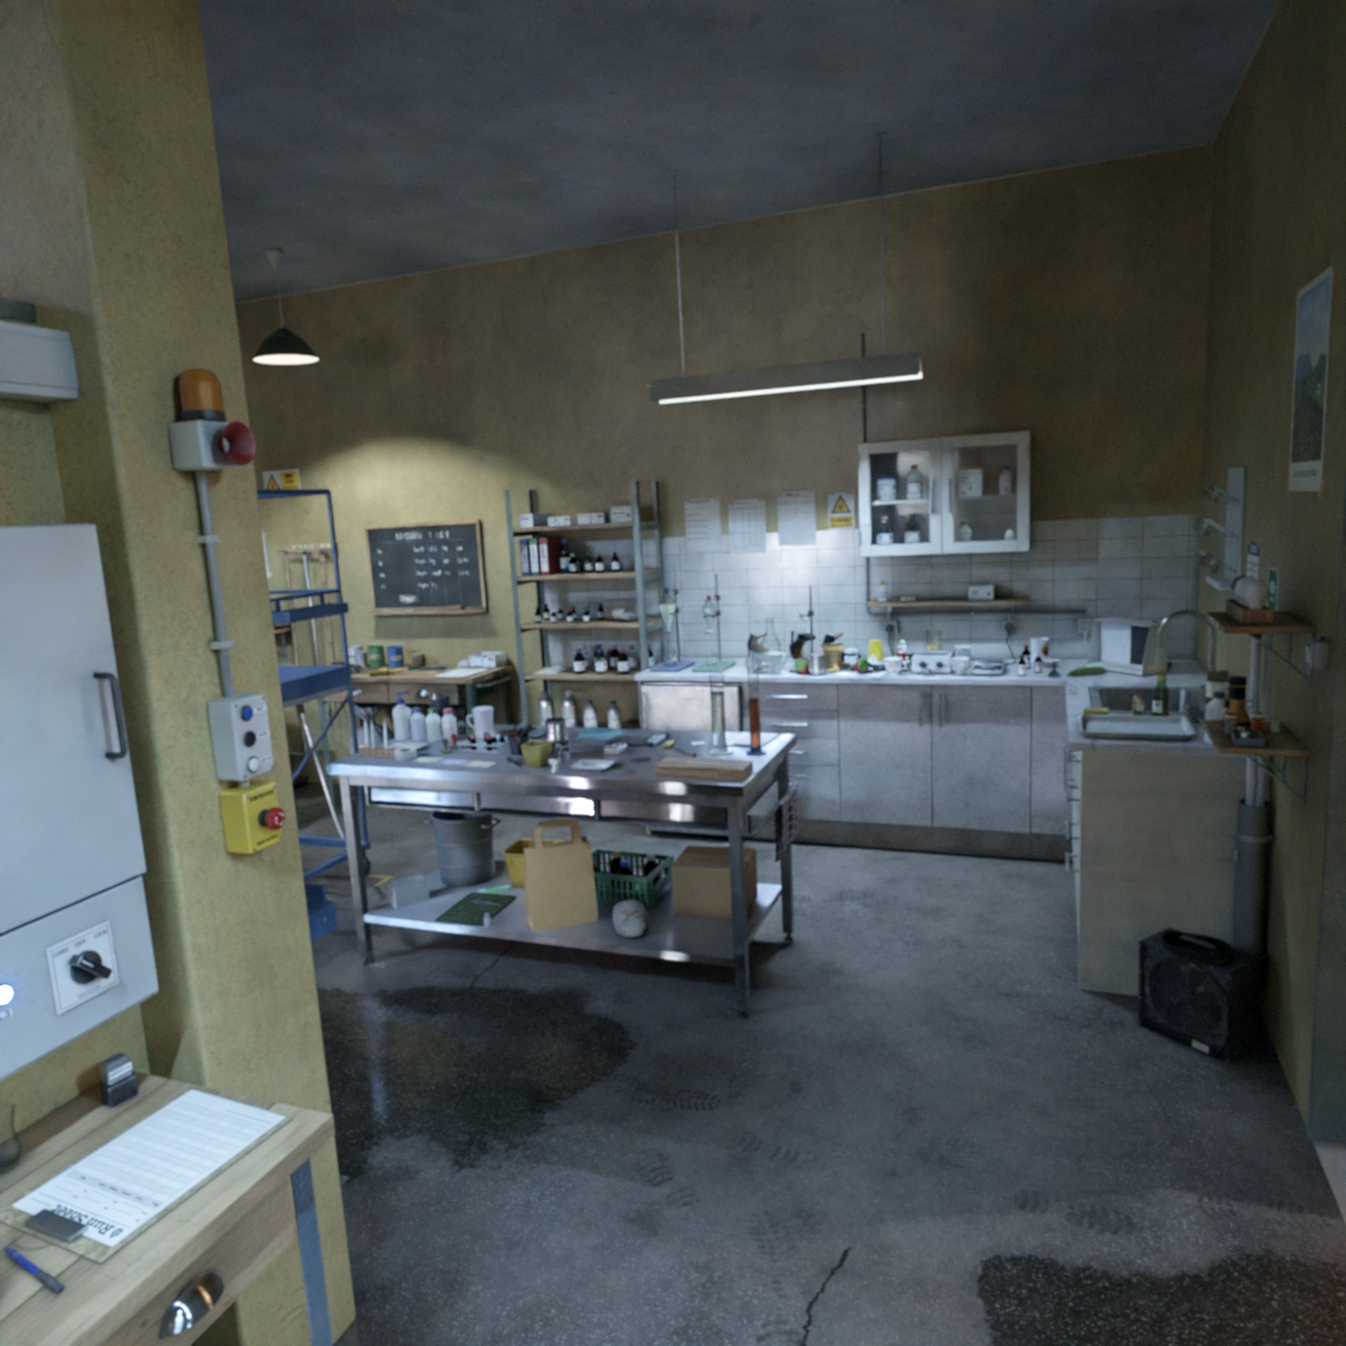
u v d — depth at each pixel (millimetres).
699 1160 2710
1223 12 3208
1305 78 2825
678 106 3718
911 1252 2339
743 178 4581
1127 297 4658
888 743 4869
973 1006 3439
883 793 4921
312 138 3829
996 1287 2222
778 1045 3261
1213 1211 2415
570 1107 2984
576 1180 2656
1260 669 3351
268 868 1820
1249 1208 2419
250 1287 1788
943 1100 2917
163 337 1595
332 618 6660
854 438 5221
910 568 5232
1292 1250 2281
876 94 3708
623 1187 2618
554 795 3566
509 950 4088
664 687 5209
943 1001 3484
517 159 4176
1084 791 3396
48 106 1449
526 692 6213
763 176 4569
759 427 5393
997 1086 2970
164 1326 1258
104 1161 1423
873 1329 2128
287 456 6565
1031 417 4896
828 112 3855
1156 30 3309
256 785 1736
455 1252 2419
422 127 3782
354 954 4132
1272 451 3201
